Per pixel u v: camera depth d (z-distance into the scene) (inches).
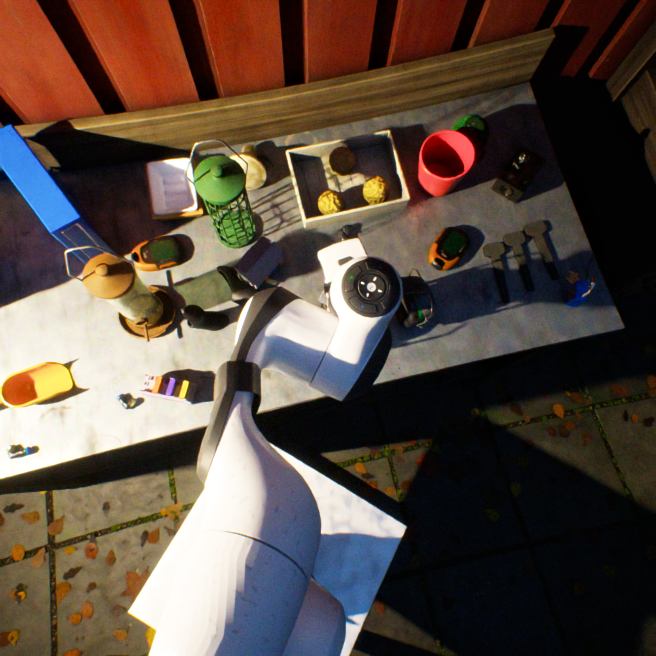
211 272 43.42
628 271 55.35
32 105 39.72
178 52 37.87
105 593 67.31
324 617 29.93
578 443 73.49
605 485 72.19
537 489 71.74
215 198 36.33
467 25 43.15
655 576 69.65
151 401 40.55
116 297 34.15
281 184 45.71
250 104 42.30
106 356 41.37
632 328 77.95
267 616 17.25
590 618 68.20
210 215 41.11
